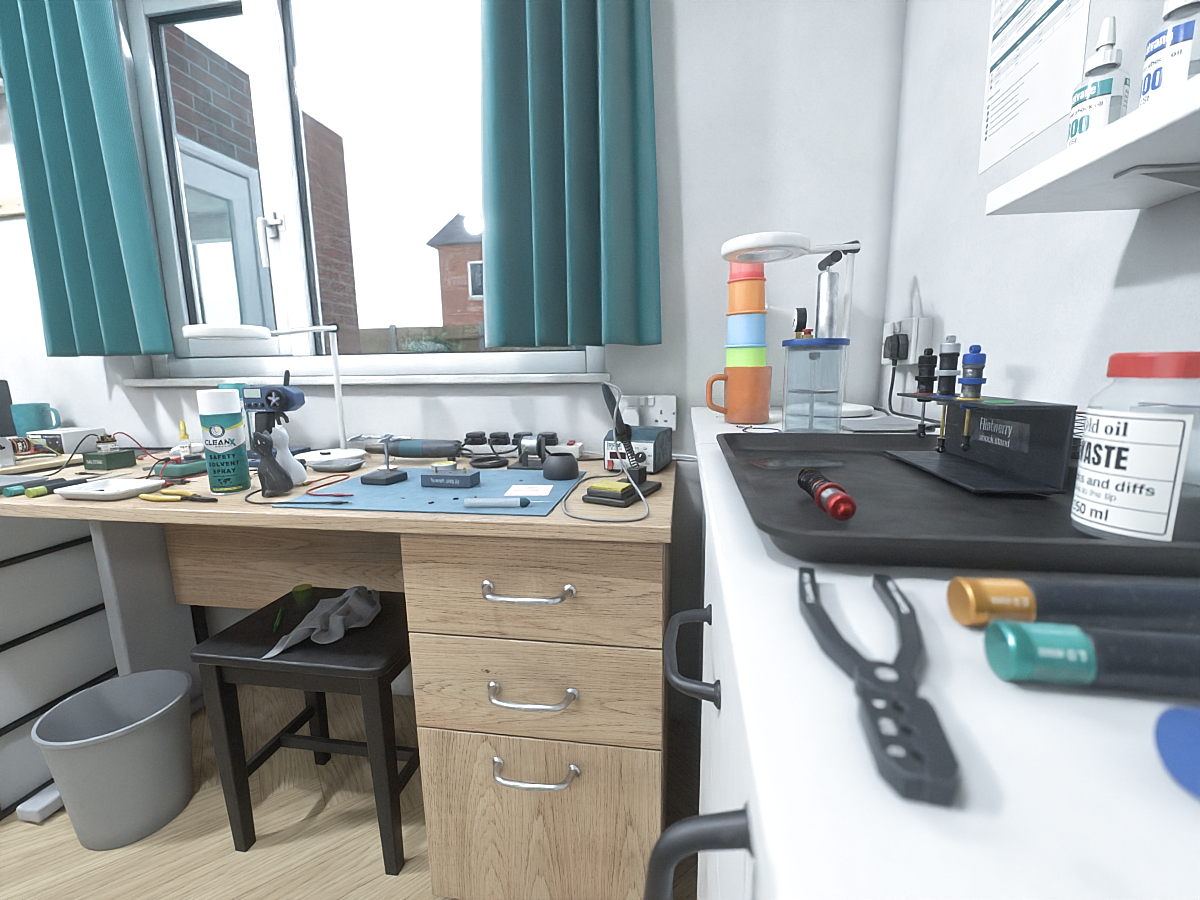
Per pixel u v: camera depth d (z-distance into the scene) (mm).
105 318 1277
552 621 770
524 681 795
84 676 1249
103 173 1260
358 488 931
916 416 899
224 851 1013
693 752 1268
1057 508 338
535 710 749
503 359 1356
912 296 1014
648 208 1114
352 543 1258
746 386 833
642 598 743
